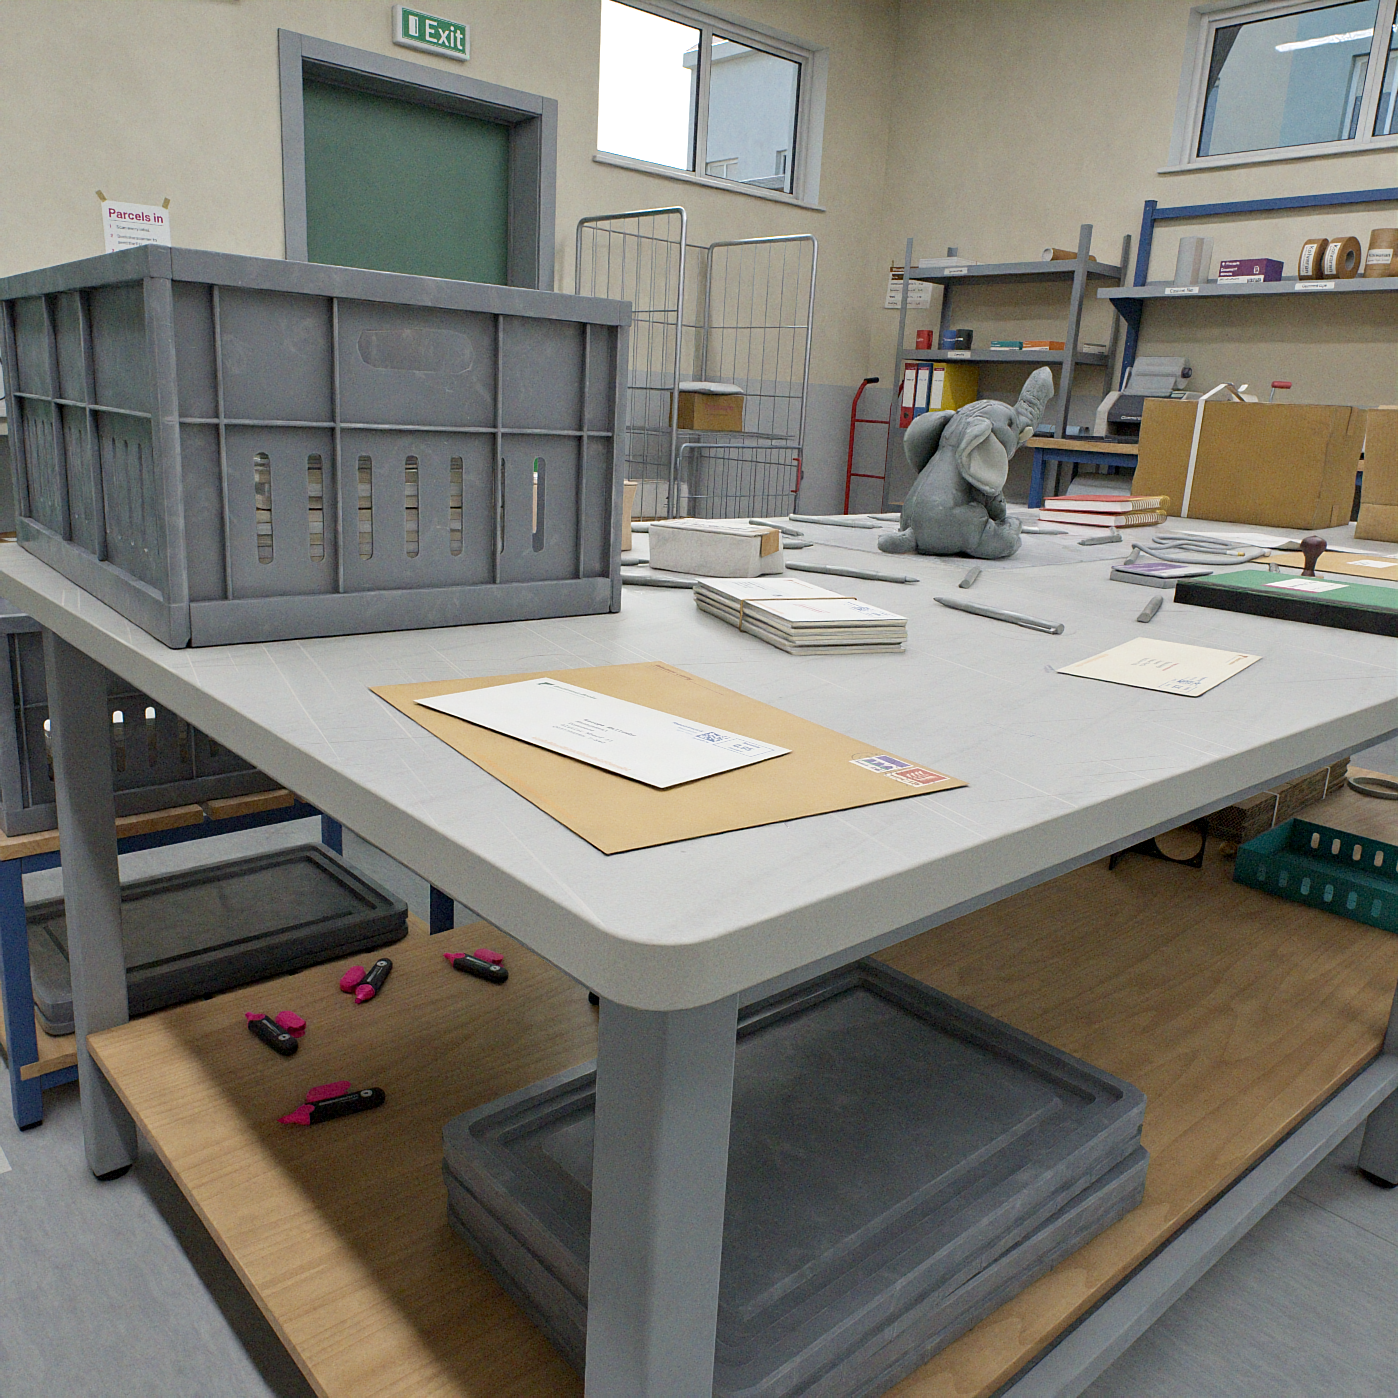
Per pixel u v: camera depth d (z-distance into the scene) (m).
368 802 0.590
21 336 1.204
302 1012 1.458
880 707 0.804
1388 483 2.276
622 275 4.793
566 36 4.816
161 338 0.802
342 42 4.232
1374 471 2.285
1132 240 5.266
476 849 0.517
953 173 5.913
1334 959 1.769
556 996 1.530
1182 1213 1.181
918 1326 0.948
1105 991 1.628
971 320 5.939
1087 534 2.100
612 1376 0.596
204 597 0.868
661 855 0.522
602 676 0.839
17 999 1.491
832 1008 1.341
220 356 0.831
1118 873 2.057
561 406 1.021
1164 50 5.061
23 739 1.453
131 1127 1.447
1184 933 1.829
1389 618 1.205
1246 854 2.027
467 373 0.959
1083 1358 1.013
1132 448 4.601
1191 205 5.054
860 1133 1.113
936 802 0.614
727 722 0.739
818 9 5.677
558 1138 1.080
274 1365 1.193
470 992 1.528
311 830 2.605
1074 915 1.872
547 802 0.576
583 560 1.071
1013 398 5.813
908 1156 1.083
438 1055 1.381
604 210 5.117
